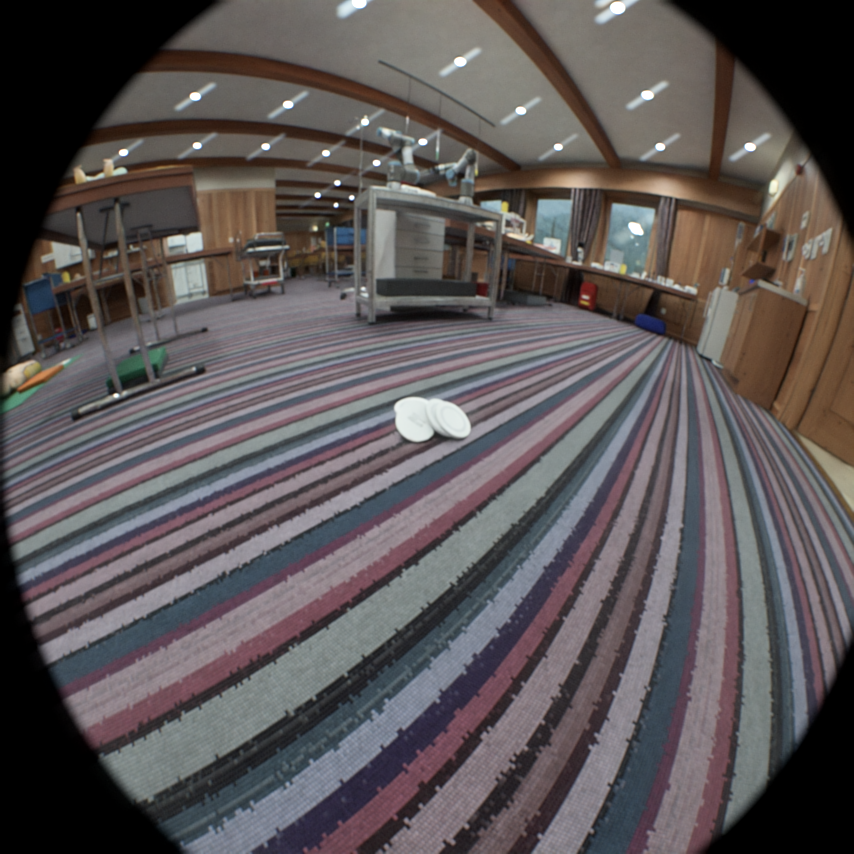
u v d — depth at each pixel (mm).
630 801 144
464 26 1516
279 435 617
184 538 347
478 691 251
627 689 238
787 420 1112
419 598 341
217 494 438
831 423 845
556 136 3450
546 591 355
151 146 2290
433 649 288
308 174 5819
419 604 334
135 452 492
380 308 2243
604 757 184
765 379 1319
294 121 3131
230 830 106
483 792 171
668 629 291
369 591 342
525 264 5951
